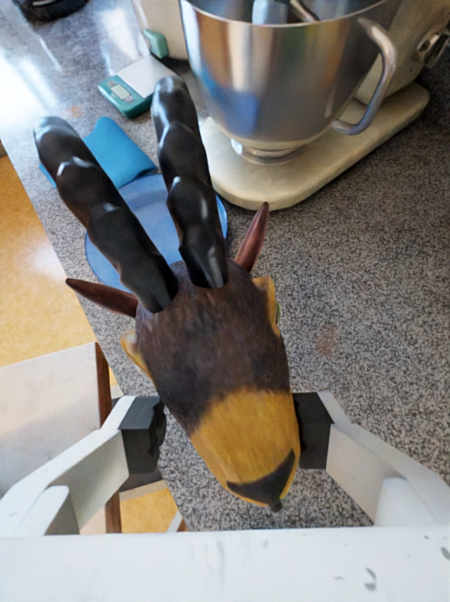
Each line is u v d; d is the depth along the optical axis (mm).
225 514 225
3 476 313
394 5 181
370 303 286
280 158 323
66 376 352
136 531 911
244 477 60
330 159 322
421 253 304
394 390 252
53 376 354
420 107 349
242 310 63
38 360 364
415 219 322
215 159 337
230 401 63
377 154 366
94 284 81
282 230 330
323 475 231
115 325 299
